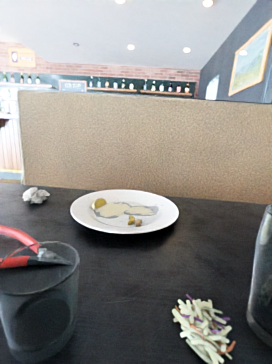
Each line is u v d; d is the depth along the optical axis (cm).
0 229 36.5
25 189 65.9
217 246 39.5
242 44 256.8
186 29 299.8
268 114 104.7
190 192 118.8
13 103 528.4
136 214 50.6
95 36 342.6
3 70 508.7
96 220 44.4
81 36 346.1
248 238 43.4
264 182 114.0
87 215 45.9
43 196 56.9
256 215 56.9
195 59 416.6
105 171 117.7
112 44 370.4
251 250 38.8
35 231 40.5
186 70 484.0
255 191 115.9
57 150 115.9
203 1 235.6
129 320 22.8
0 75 511.1
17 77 510.0
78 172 118.8
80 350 19.4
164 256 35.3
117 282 28.4
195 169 114.6
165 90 498.4
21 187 67.7
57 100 109.3
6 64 504.4
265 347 20.9
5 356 18.5
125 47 380.1
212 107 105.5
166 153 112.8
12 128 308.6
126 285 28.0
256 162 111.1
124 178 118.4
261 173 112.7
